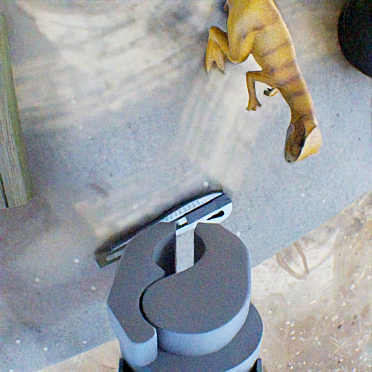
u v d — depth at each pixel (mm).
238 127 318
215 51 294
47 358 310
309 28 319
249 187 330
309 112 230
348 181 358
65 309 307
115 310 137
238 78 310
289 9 311
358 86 343
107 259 299
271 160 331
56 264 298
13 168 244
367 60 290
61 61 273
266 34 226
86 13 272
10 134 240
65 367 1155
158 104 298
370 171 364
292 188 341
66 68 276
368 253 1405
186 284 155
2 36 239
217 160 317
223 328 127
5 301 291
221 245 190
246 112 317
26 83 269
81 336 315
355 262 1392
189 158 311
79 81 280
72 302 307
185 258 326
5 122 238
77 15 270
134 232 307
